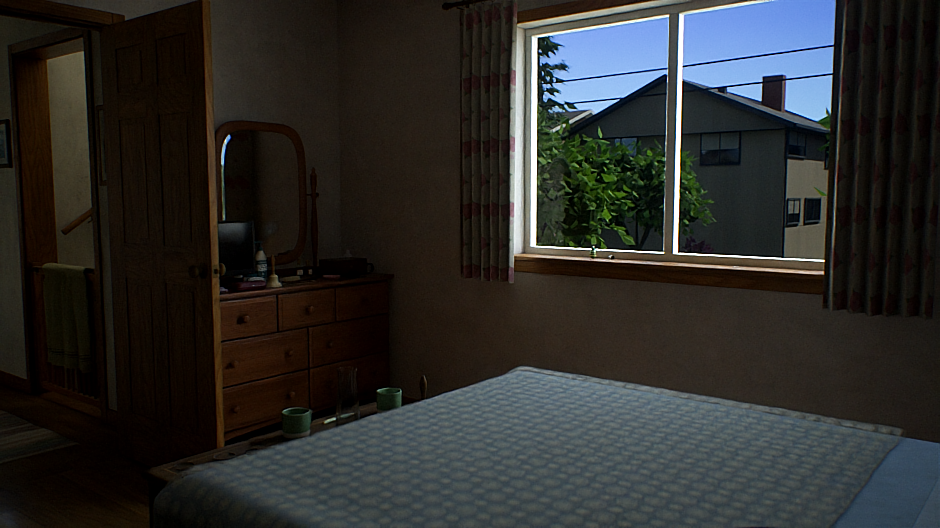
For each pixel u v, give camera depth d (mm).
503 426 2032
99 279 4164
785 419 2086
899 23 2675
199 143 3089
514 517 1468
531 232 3974
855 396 2950
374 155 4487
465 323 4147
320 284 3990
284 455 1805
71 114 4925
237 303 3623
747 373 3204
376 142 4469
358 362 4256
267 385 3783
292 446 1880
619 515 1479
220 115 4021
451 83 4083
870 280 2773
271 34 4240
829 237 2917
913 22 2690
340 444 1899
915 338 2808
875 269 2781
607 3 3463
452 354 4222
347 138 4620
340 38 4593
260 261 4058
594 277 3615
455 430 2011
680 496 1567
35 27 4450
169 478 2115
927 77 2666
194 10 3040
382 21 4366
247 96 4143
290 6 4329
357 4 4481
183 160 3173
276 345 3812
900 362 2845
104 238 4125
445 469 1714
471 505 1526
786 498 1563
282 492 1567
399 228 4404
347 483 1643
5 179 4882
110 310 4143
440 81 4130
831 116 2862
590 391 2399
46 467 3559
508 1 3721
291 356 3889
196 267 3093
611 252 3683
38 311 4763
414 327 4388
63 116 4888
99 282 4166
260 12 4177
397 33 4300
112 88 3492
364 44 4470
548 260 3734
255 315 3704
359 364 4263
